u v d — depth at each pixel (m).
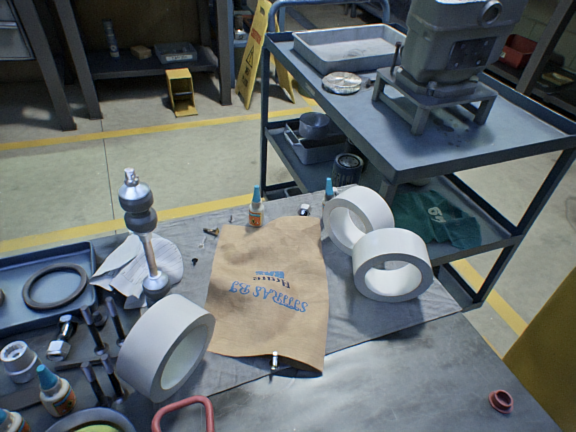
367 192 0.640
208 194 2.071
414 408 0.504
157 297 0.522
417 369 0.541
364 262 0.562
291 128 1.614
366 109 1.117
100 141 2.373
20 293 0.593
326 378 0.524
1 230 1.811
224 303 0.573
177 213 1.950
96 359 0.519
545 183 1.124
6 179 2.070
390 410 0.500
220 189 2.107
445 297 0.629
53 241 1.777
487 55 0.973
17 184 2.046
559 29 2.309
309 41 1.431
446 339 0.577
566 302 0.767
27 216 1.883
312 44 1.442
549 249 1.911
